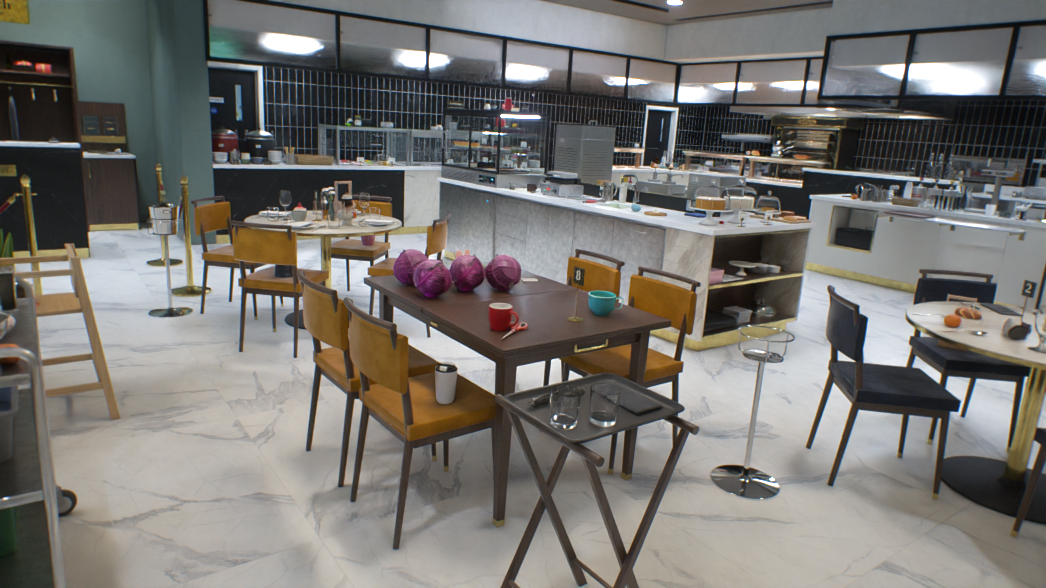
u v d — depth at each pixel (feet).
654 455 10.581
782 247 17.841
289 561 7.581
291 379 12.768
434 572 7.537
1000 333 9.485
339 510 8.617
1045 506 9.586
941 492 9.949
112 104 27.152
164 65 25.110
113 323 15.416
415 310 9.257
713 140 48.000
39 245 20.858
